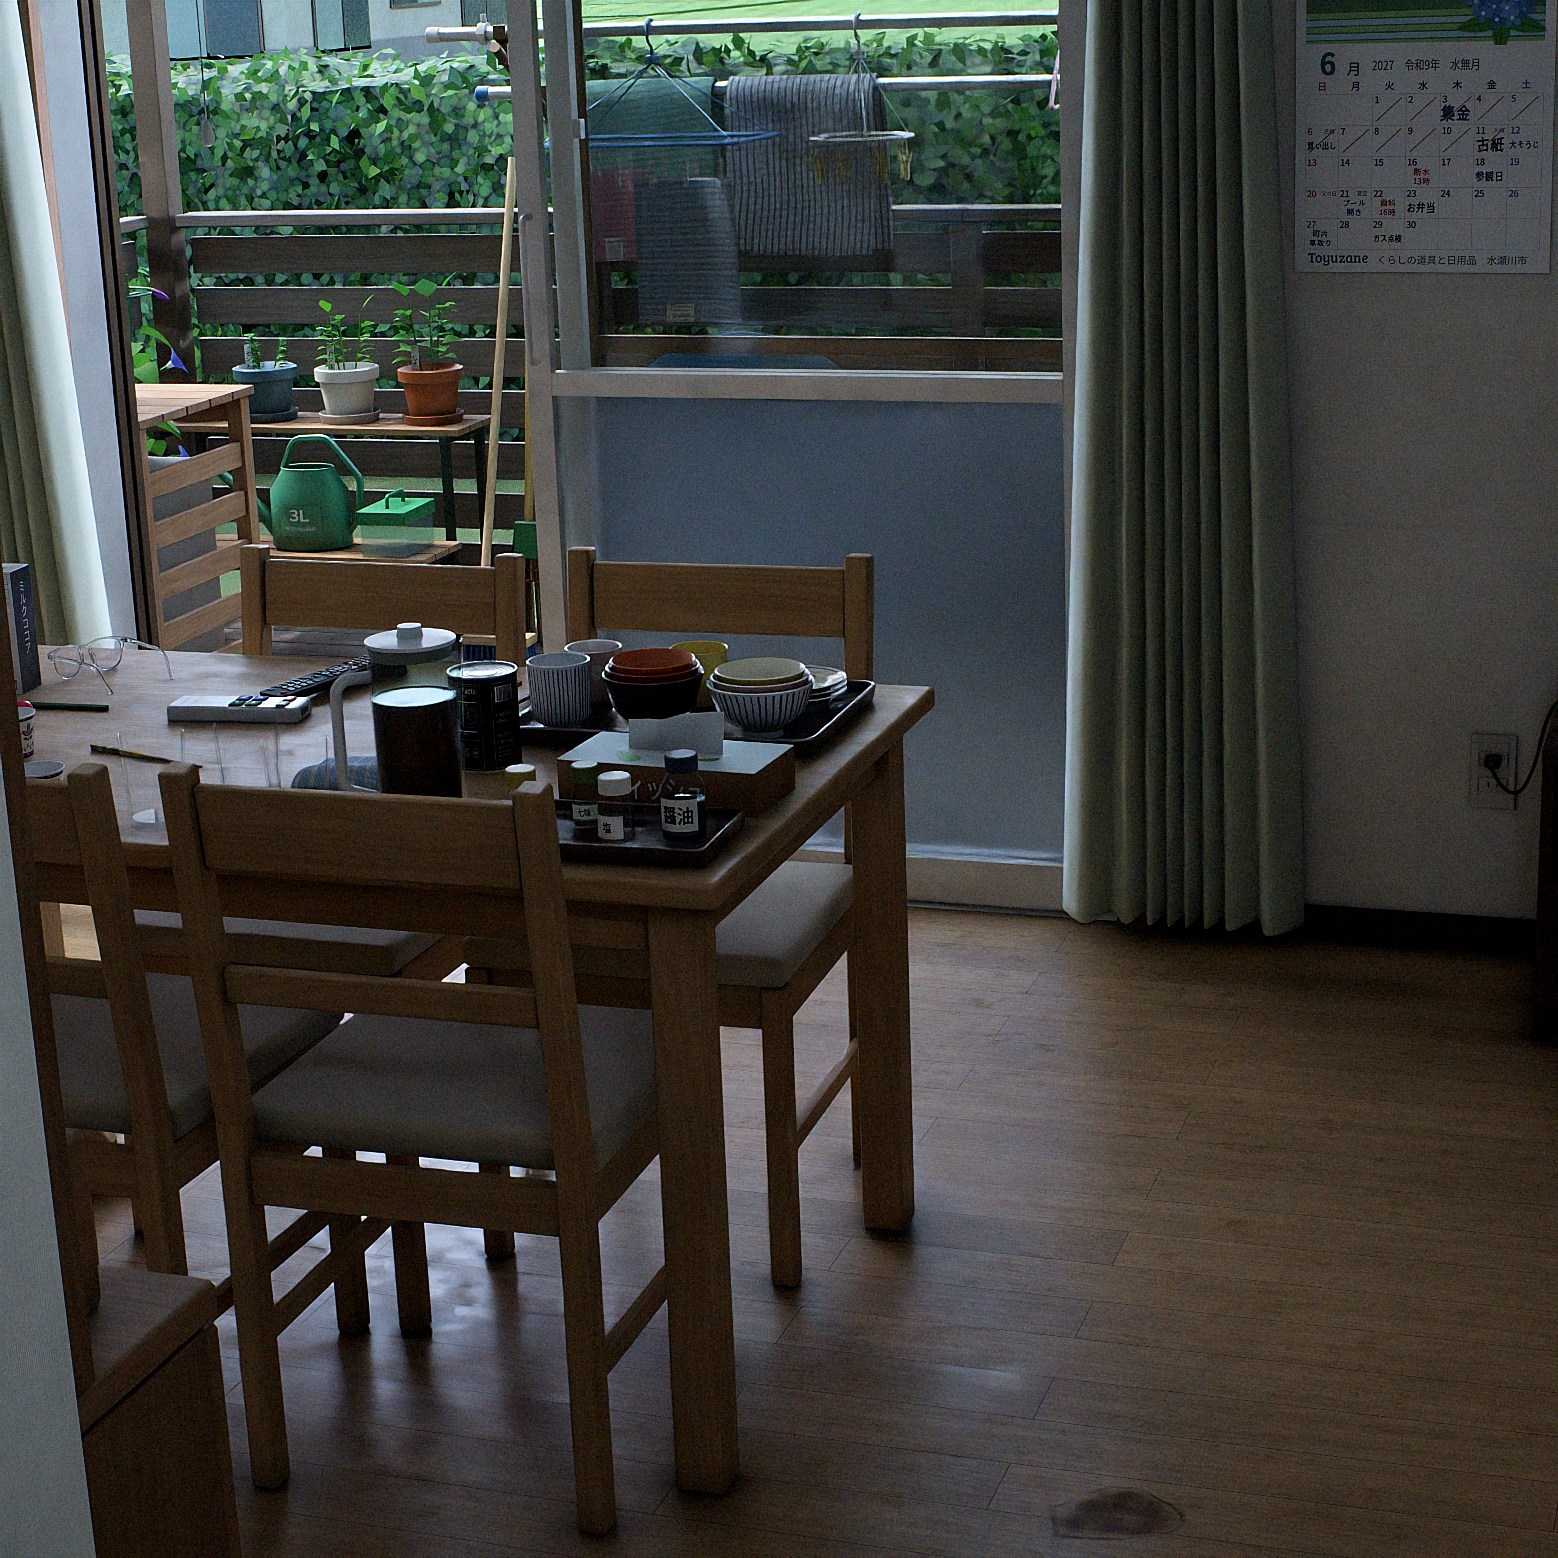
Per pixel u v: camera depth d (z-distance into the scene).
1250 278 4.648
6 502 5.571
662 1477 3.369
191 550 6.271
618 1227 4.033
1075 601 4.947
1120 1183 4.112
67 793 3.118
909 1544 3.207
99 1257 3.996
